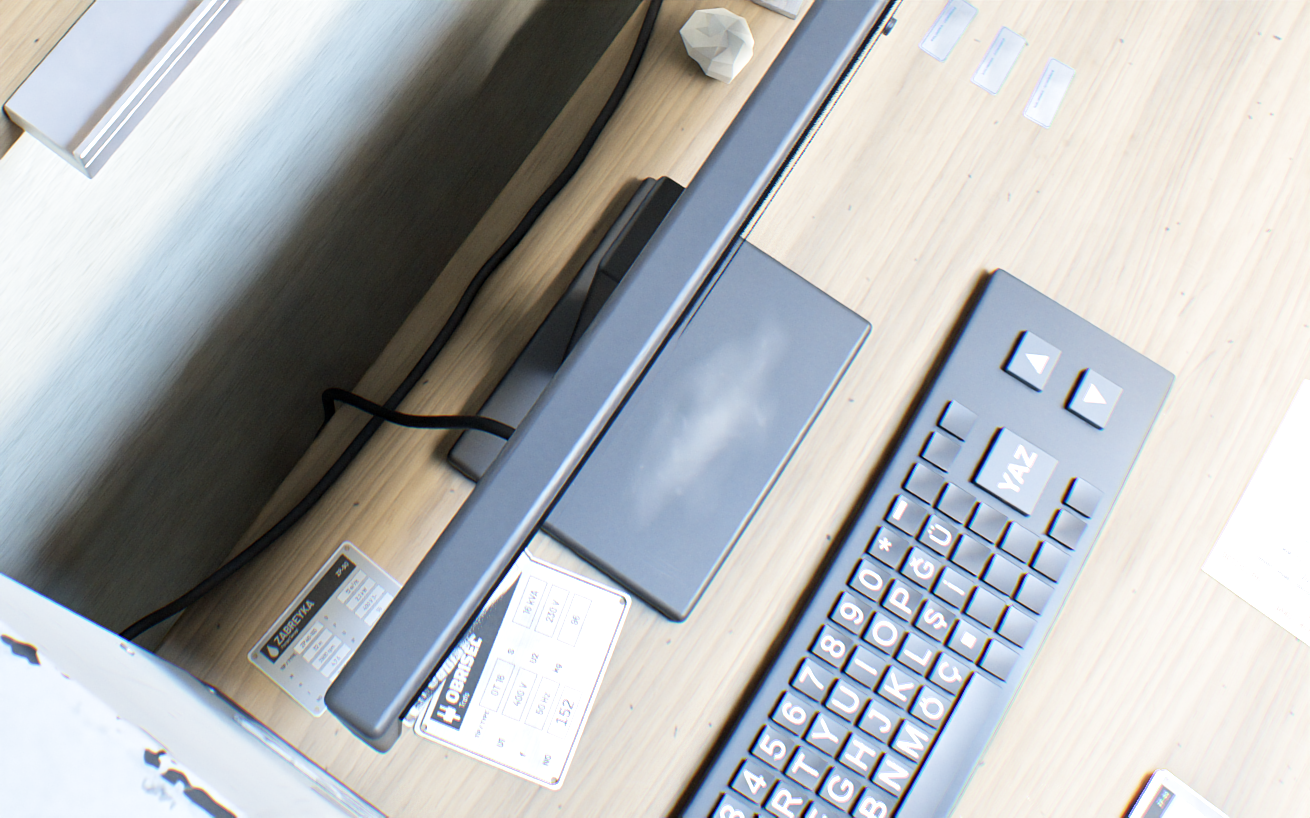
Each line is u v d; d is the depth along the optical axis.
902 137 1.109
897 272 1.070
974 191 1.093
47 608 0.444
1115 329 1.055
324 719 0.951
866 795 0.916
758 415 1.016
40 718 0.289
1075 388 1.022
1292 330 1.054
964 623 0.957
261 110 0.804
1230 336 1.053
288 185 0.922
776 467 1.003
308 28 0.795
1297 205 1.091
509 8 1.150
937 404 1.018
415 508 1.004
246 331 1.029
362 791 0.934
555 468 0.599
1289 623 0.973
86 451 0.876
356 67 0.905
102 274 0.740
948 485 0.993
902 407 1.033
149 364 0.886
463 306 1.050
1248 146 1.109
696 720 0.953
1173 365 1.045
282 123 0.846
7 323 0.673
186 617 0.974
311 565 0.988
